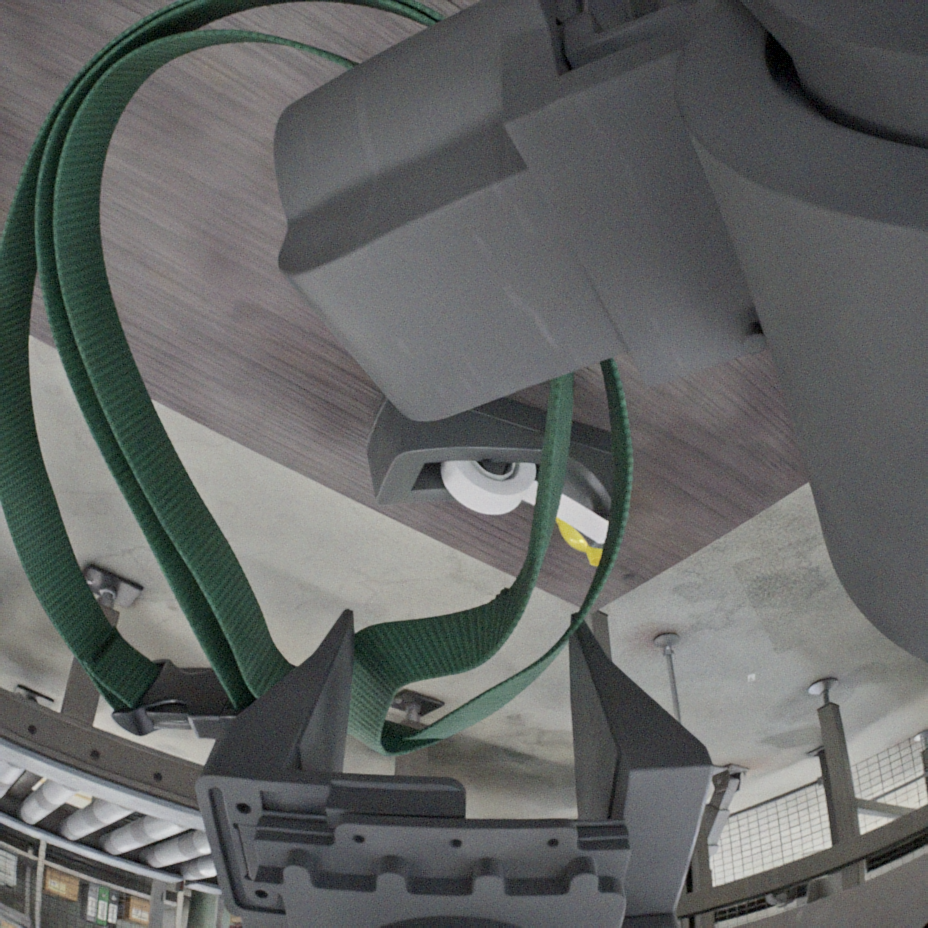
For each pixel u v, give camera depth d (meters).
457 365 0.122
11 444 0.248
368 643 0.239
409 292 0.112
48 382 1.354
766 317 0.065
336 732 0.214
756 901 5.867
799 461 0.532
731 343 0.115
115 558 1.778
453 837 0.149
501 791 2.959
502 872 0.148
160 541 0.244
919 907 0.675
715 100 0.056
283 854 0.152
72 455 1.505
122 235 0.399
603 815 0.183
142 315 0.441
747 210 0.053
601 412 0.499
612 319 0.113
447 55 0.114
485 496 0.461
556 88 0.090
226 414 0.502
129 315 0.441
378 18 0.316
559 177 0.096
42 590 0.261
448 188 0.104
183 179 0.375
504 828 0.148
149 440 0.242
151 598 1.907
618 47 0.100
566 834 0.148
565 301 0.112
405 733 0.266
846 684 2.311
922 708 2.561
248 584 0.266
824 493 0.079
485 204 0.101
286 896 0.149
